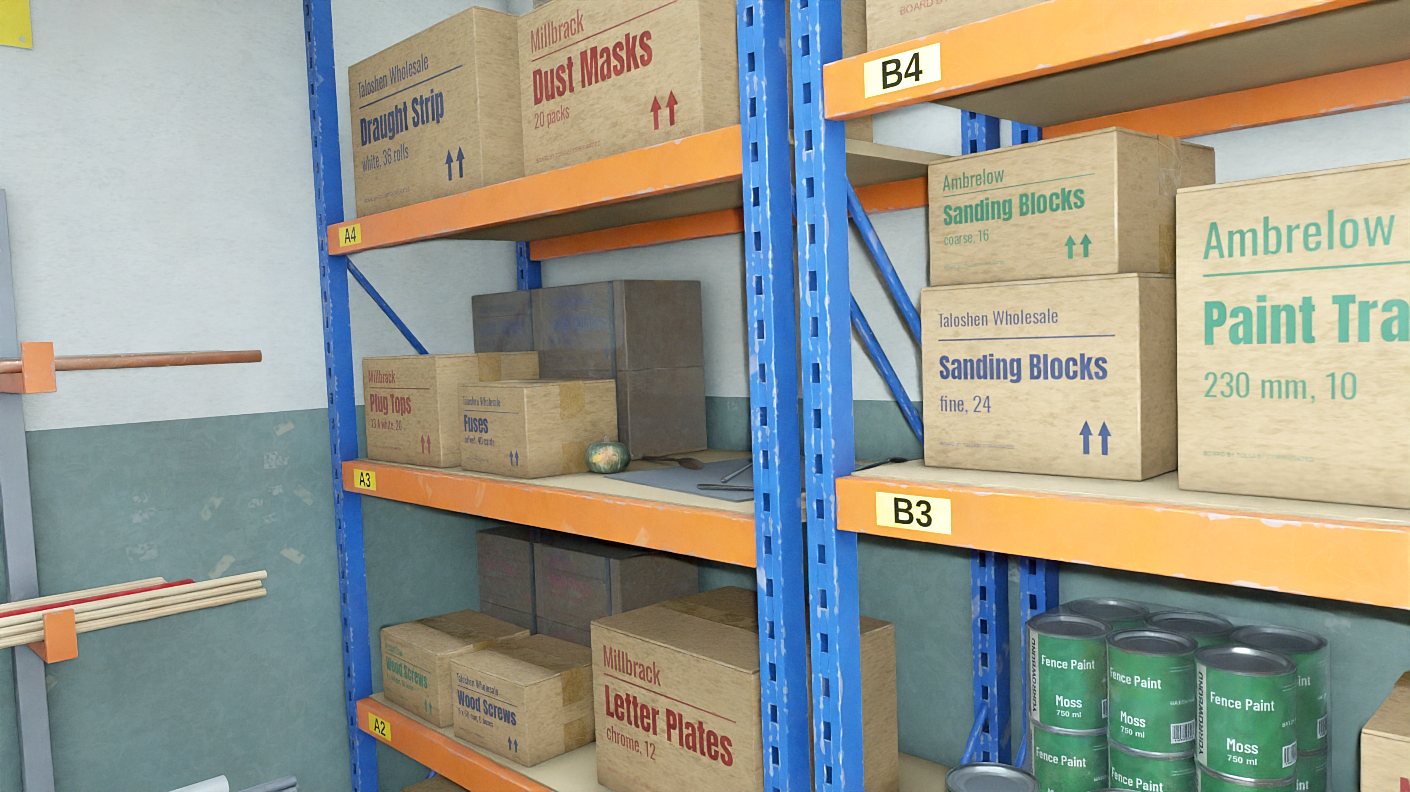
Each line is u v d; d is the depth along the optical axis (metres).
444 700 1.871
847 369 1.122
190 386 1.905
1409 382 0.788
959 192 1.111
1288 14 0.770
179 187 1.885
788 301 1.173
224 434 1.949
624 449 1.656
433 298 2.245
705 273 1.947
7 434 1.683
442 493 1.733
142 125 1.841
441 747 1.801
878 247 1.179
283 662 2.035
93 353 1.795
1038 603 1.447
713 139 1.207
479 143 1.658
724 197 1.688
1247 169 1.248
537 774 1.654
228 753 1.966
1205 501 0.866
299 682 2.058
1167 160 1.042
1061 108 1.280
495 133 1.675
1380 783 0.820
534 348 2.010
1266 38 0.992
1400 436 0.795
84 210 1.781
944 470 1.113
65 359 1.591
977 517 0.986
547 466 1.641
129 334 1.833
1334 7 0.757
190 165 1.897
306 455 2.058
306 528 2.061
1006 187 1.066
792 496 1.185
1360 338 0.810
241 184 1.961
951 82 0.972
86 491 1.792
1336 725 1.222
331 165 1.989
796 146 1.112
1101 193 0.989
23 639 1.511
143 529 1.855
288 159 2.021
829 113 1.080
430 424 1.825
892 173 1.498
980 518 0.984
